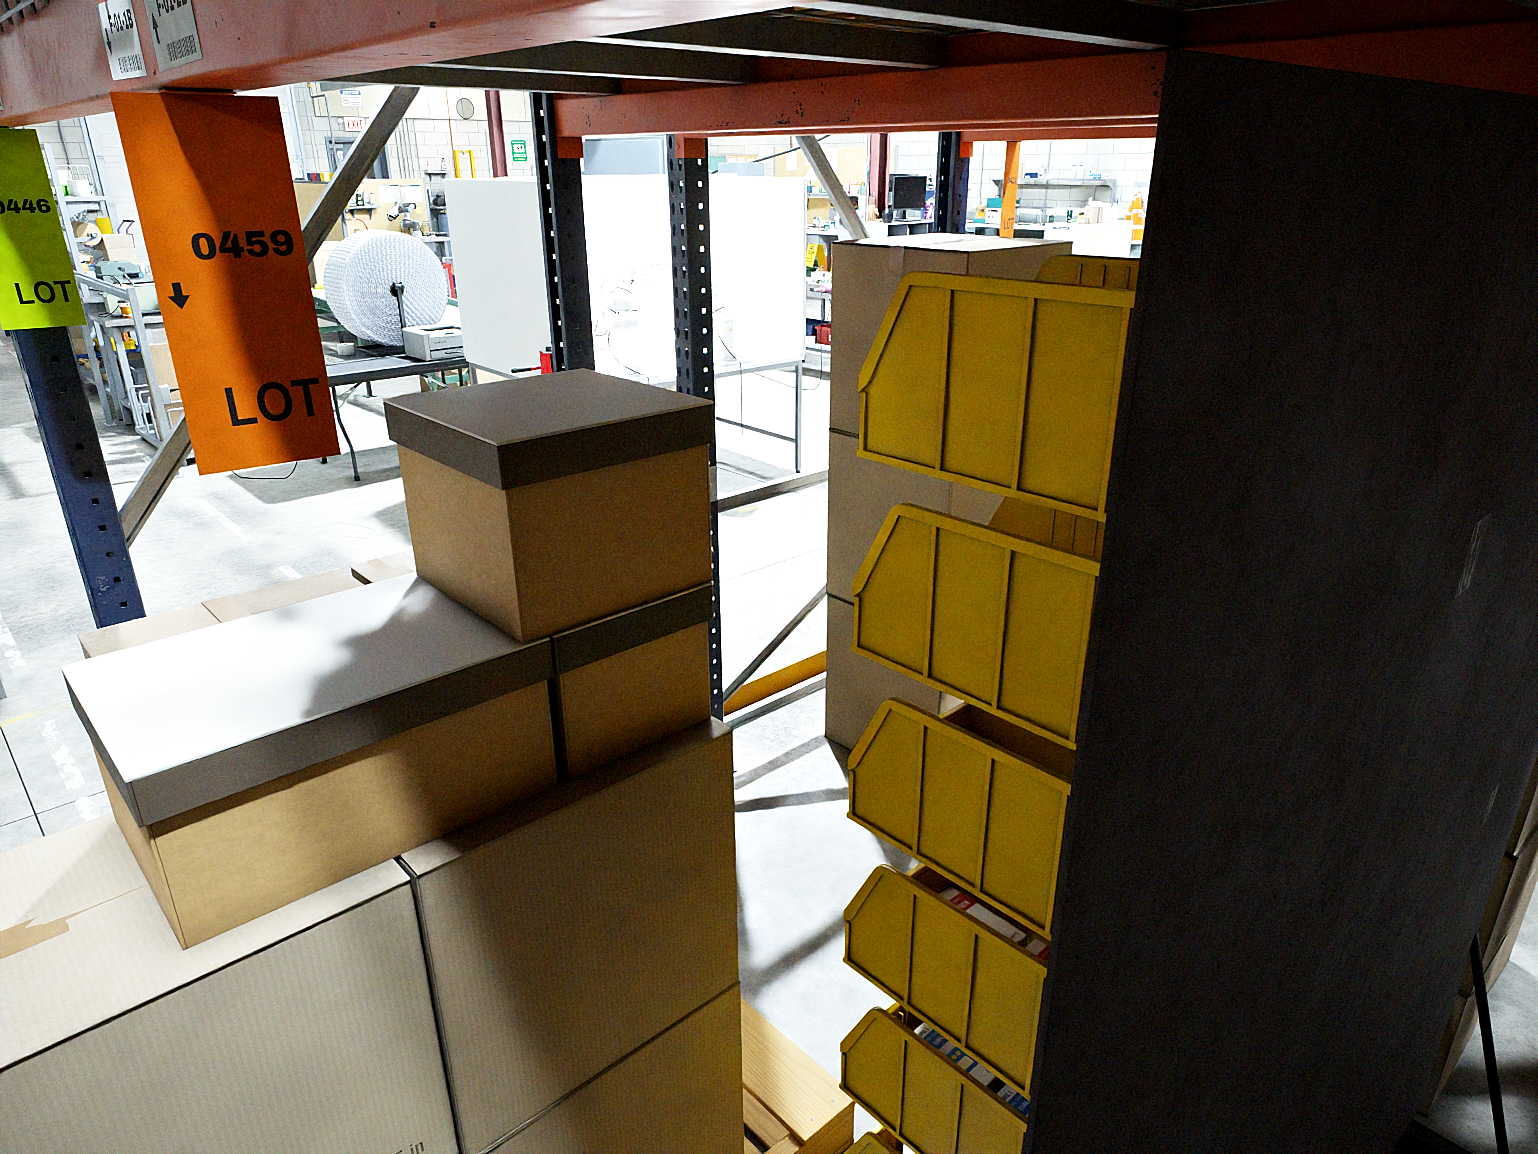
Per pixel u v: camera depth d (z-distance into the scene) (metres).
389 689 1.086
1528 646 1.282
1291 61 1.125
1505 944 2.280
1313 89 0.451
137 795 0.939
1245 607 0.577
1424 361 0.669
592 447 1.168
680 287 2.591
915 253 2.570
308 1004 1.082
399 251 6.188
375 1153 1.200
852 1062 1.241
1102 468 0.769
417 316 6.382
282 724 1.019
